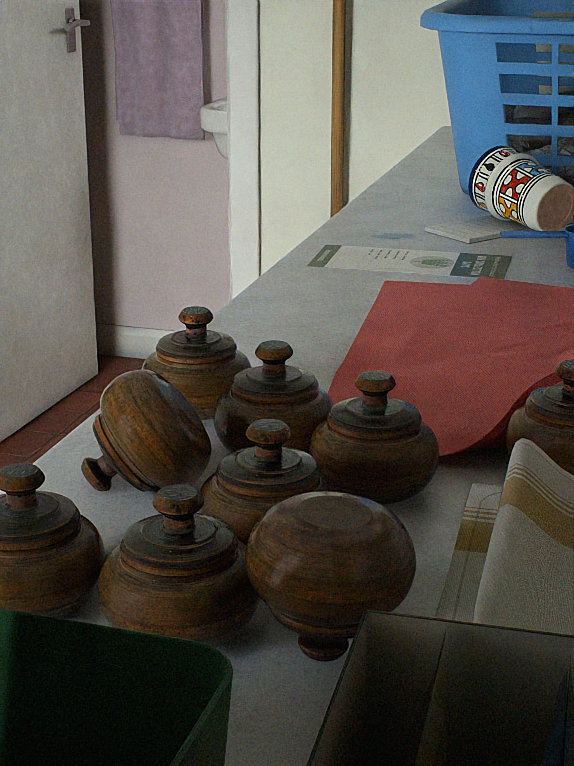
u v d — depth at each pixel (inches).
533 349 43.41
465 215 63.15
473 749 17.26
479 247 57.09
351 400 32.59
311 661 25.42
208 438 32.74
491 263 54.38
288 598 23.64
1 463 123.21
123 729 18.72
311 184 94.24
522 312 47.45
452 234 58.41
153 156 143.89
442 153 79.54
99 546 26.95
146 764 18.76
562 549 26.22
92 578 26.52
